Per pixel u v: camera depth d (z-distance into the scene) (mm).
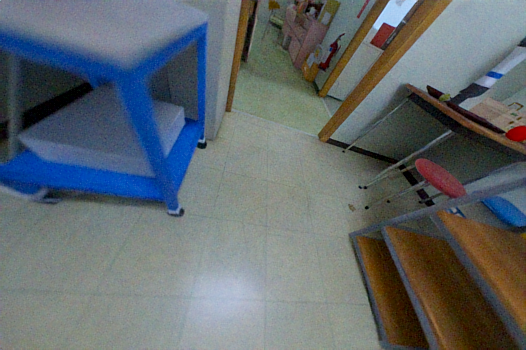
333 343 587
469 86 981
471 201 511
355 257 849
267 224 802
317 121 1816
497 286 419
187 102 810
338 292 707
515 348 549
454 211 1031
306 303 639
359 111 1275
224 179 889
